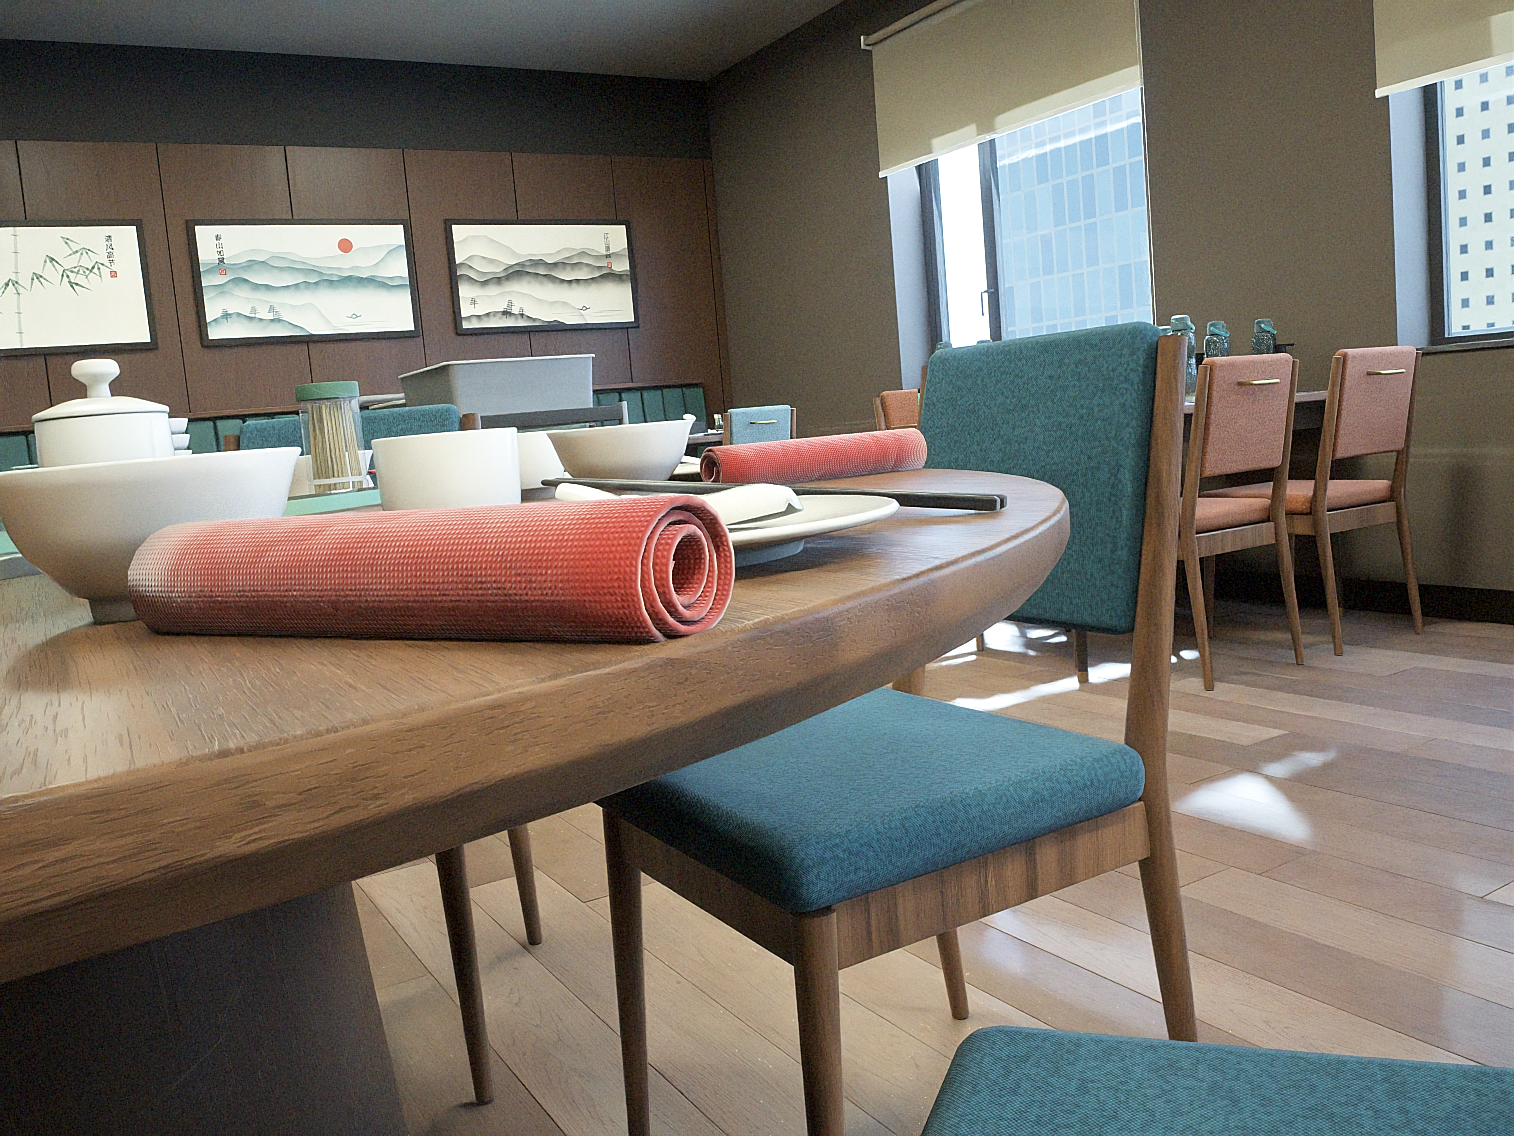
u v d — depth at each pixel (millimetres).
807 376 6809
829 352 6595
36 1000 656
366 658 313
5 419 5576
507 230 6719
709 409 7471
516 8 5771
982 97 5300
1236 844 2126
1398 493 3646
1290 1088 571
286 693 275
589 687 278
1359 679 3190
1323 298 4074
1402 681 3128
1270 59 4110
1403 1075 571
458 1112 1477
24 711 279
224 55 5947
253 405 6134
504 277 6729
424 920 2100
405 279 6453
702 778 1173
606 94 6991
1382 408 3502
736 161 7134
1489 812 2159
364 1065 874
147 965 701
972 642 4149
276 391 6186
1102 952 1761
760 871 990
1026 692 3375
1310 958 1680
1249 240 4287
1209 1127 547
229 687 288
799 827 1008
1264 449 3290
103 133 5700
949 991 1598
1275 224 4189
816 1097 1005
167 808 218
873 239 6131
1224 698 3122
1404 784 2350
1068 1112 570
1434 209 3901
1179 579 4451
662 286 7255
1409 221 3868
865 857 991
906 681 1505
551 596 305
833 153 6316
